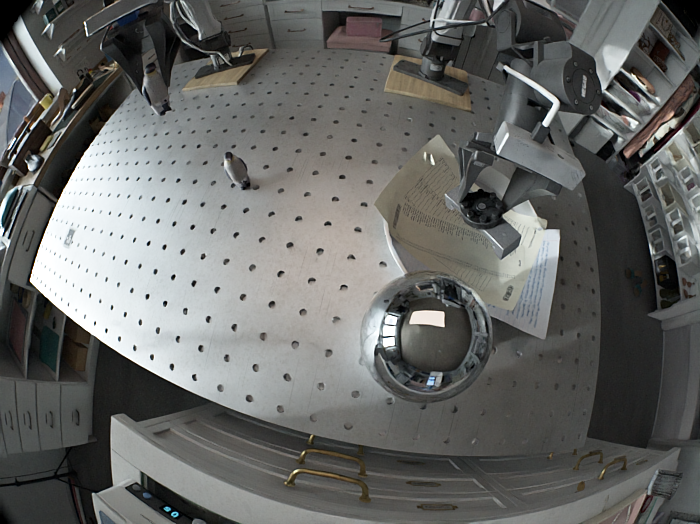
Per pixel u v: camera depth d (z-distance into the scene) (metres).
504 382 0.363
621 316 1.261
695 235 0.853
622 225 1.484
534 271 0.382
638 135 1.189
